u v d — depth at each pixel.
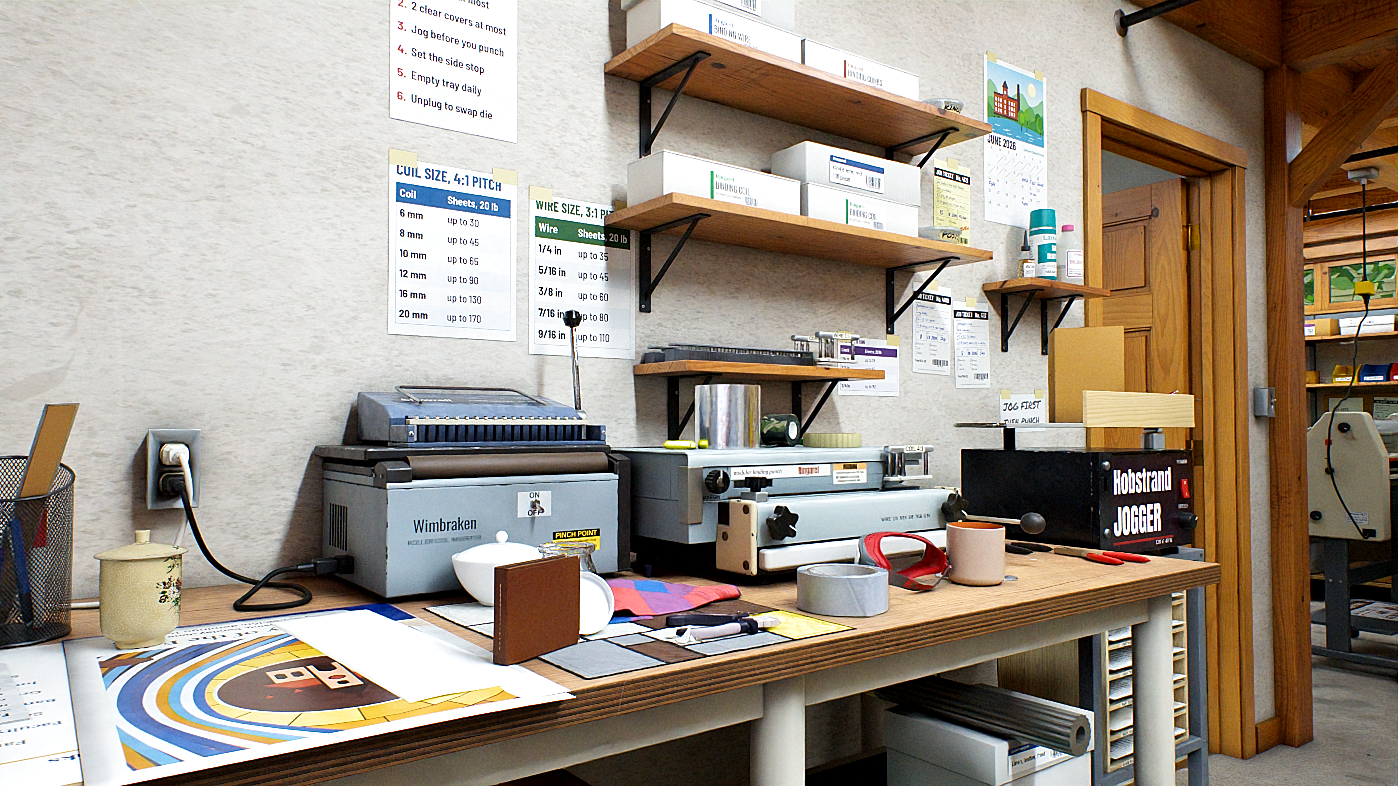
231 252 1.310
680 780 1.756
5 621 0.925
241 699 0.745
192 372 1.277
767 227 1.693
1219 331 3.237
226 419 1.301
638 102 1.733
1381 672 4.280
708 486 1.285
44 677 0.818
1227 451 3.209
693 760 1.775
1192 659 1.967
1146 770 1.471
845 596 1.068
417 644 0.927
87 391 1.204
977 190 2.354
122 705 0.731
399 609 1.109
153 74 1.258
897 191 1.933
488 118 1.549
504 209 1.562
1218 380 3.236
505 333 1.558
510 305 1.565
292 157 1.362
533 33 1.604
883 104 1.851
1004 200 2.420
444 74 1.504
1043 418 2.505
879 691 1.413
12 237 1.162
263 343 1.332
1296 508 3.318
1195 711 1.960
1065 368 1.925
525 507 1.249
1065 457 1.754
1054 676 1.839
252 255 1.326
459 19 1.522
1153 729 1.466
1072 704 1.808
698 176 1.610
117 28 1.234
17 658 0.885
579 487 1.301
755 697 0.979
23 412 1.164
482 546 1.136
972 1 2.358
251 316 1.323
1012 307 2.433
